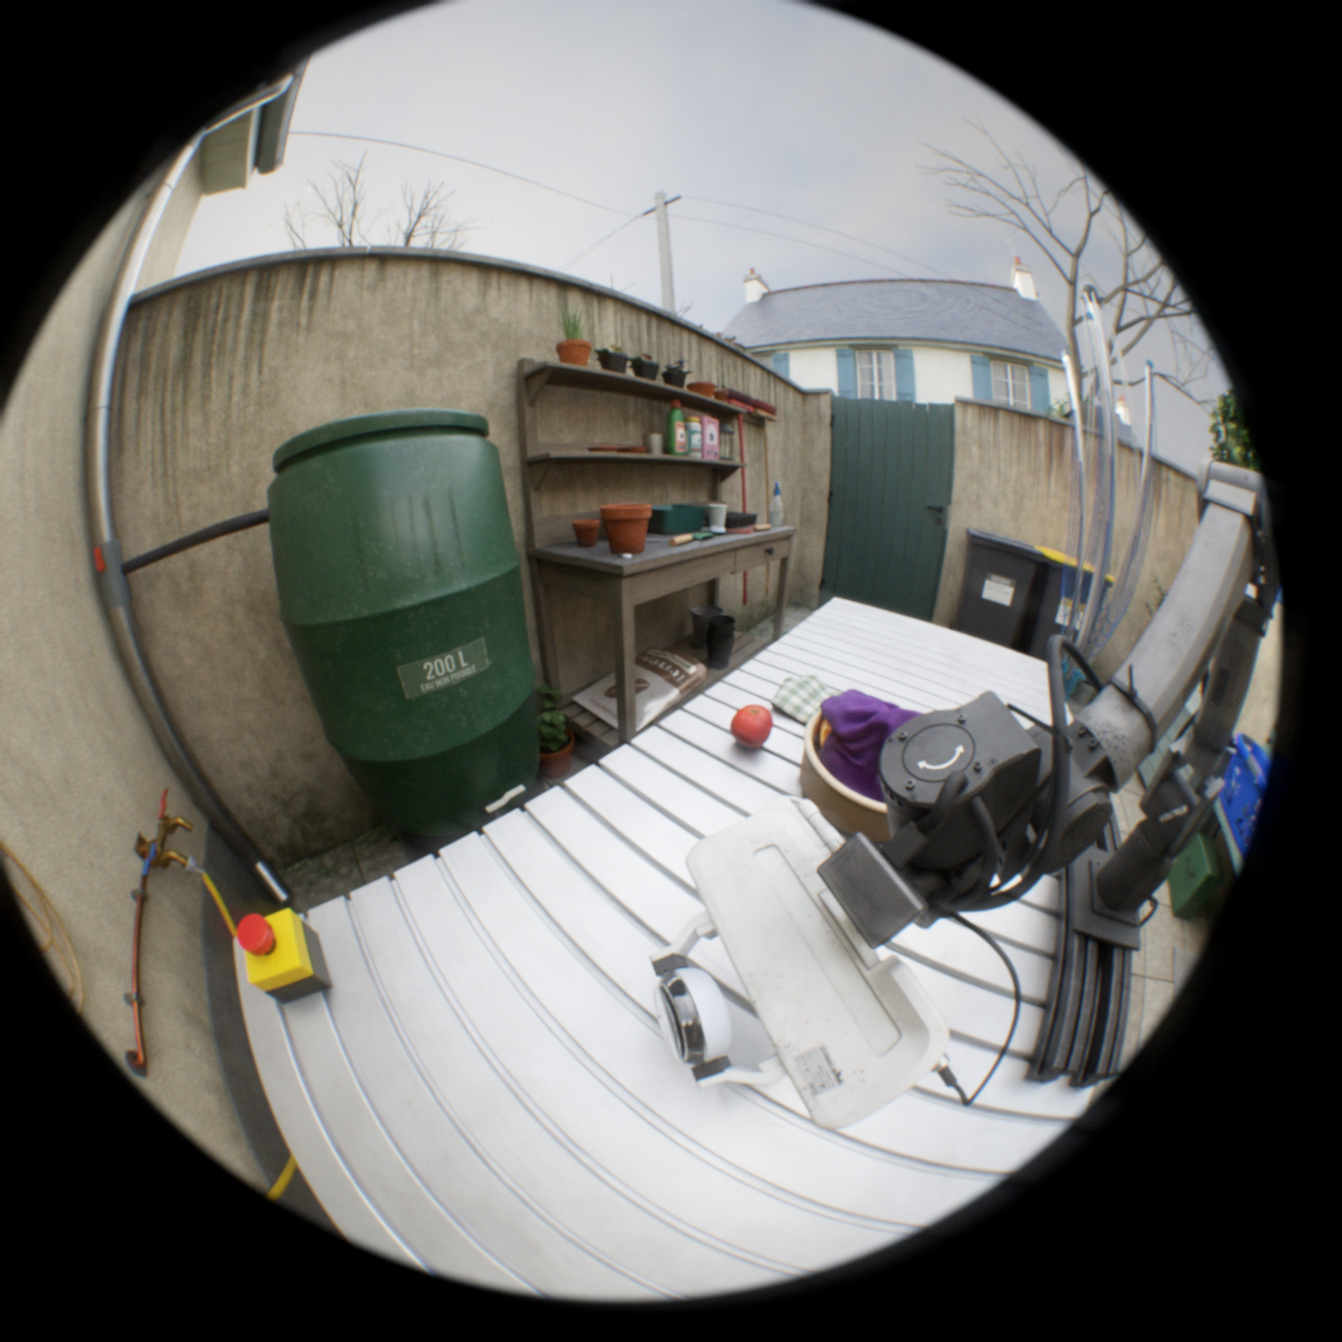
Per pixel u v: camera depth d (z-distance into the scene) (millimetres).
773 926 150
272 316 442
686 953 175
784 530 1567
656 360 1413
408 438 471
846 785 398
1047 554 1203
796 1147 66
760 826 202
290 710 824
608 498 1475
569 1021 192
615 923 282
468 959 237
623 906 303
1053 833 62
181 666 540
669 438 1423
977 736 109
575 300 1055
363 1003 169
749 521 1689
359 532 457
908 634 833
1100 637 492
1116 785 62
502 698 715
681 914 287
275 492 418
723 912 169
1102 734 75
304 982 151
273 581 722
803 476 2787
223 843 586
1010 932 157
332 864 911
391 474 459
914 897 81
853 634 848
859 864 103
